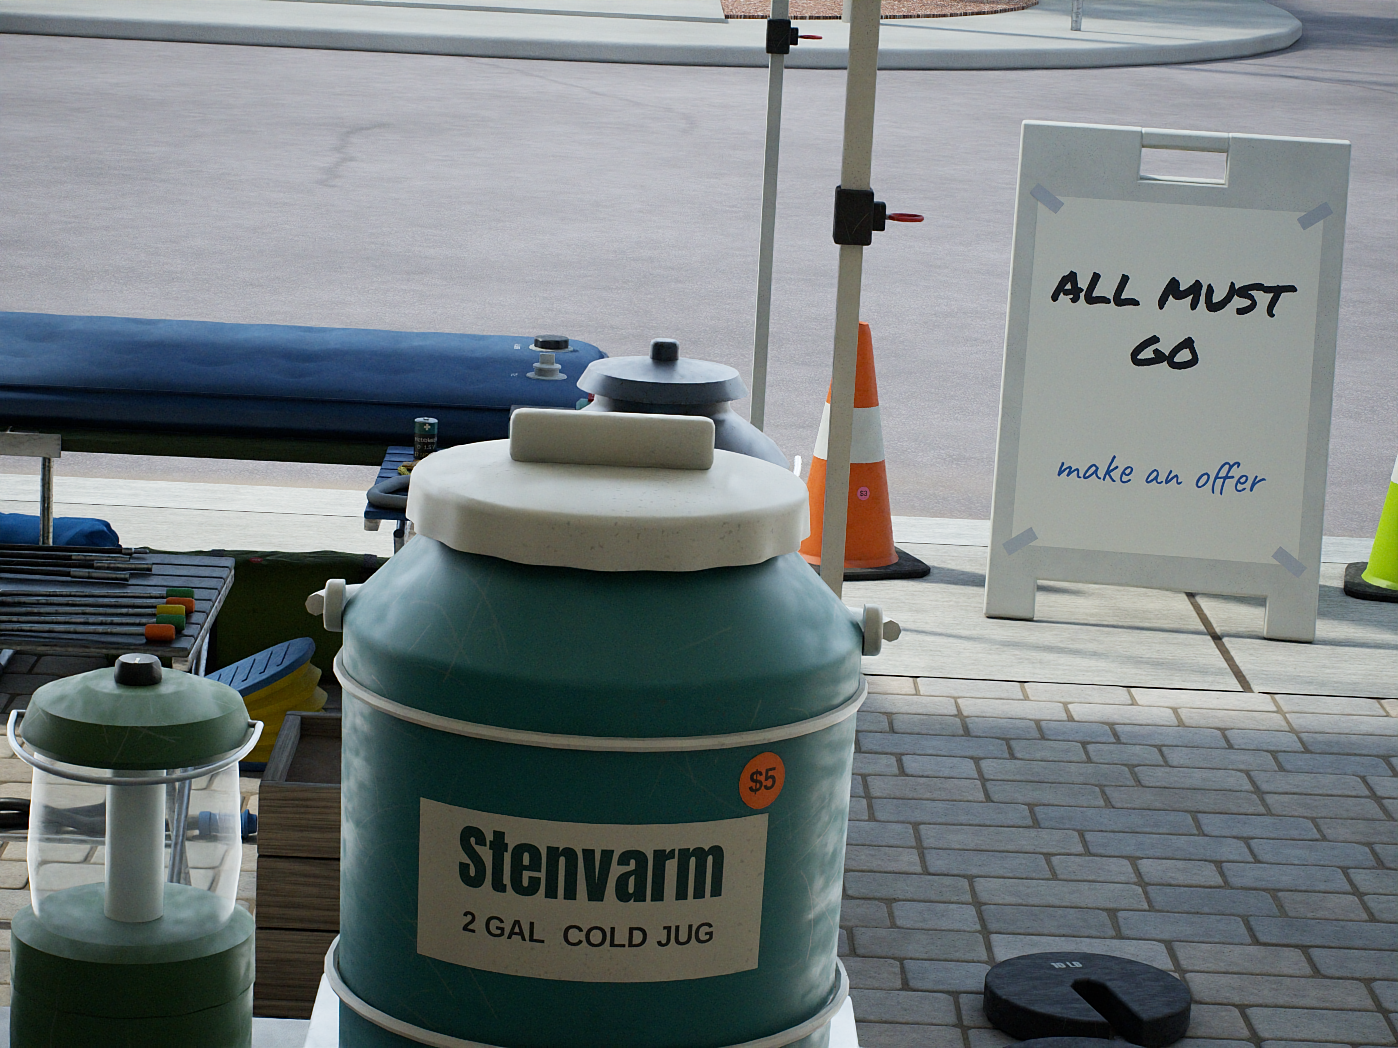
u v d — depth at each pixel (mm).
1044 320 6295
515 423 1560
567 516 1490
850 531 6545
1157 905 4758
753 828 1511
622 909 1496
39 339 5670
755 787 1506
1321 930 4687
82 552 4428
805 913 1550
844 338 3798
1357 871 4948
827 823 1553
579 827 1487
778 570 1544
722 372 1884
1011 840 5006
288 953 4108
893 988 4388
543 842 1490
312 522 6757
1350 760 5506
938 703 5705
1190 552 6244
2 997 4196
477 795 1495
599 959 1501
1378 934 4684
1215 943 4622
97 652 4011
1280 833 5103
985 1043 4216
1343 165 6253
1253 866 4943
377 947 1548
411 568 1546
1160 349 6270
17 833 4817
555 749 1481
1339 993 4450
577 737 1477
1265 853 5006
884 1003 4330
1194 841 5044
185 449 5360
